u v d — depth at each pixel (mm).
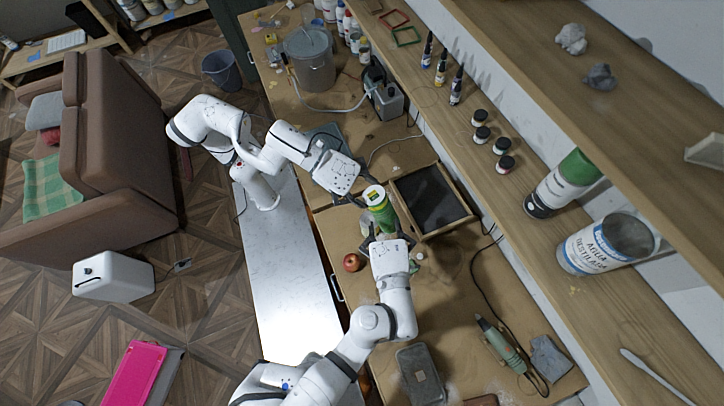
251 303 1892
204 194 2279
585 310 558
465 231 1101
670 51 407
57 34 3047
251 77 2720
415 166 1240
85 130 1639
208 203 2241
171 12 3086
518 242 623
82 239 1692
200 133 792
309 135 1349
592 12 473
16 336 1910
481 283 1016
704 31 369
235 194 1445
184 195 2288
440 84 821
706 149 330
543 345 912
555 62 432
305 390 531
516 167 702
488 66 758
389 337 591
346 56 1569
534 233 629
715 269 295
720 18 352
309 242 1308
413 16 977
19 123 2773
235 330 1828
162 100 2767
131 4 2930
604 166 364
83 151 1573
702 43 374
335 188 730
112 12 3176
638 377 507
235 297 1917
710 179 335
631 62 421
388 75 1447
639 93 396
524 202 653
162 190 1963
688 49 389
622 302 559
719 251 301
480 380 894
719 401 485
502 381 888
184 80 2866
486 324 917
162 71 2948
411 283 1033
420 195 1069
